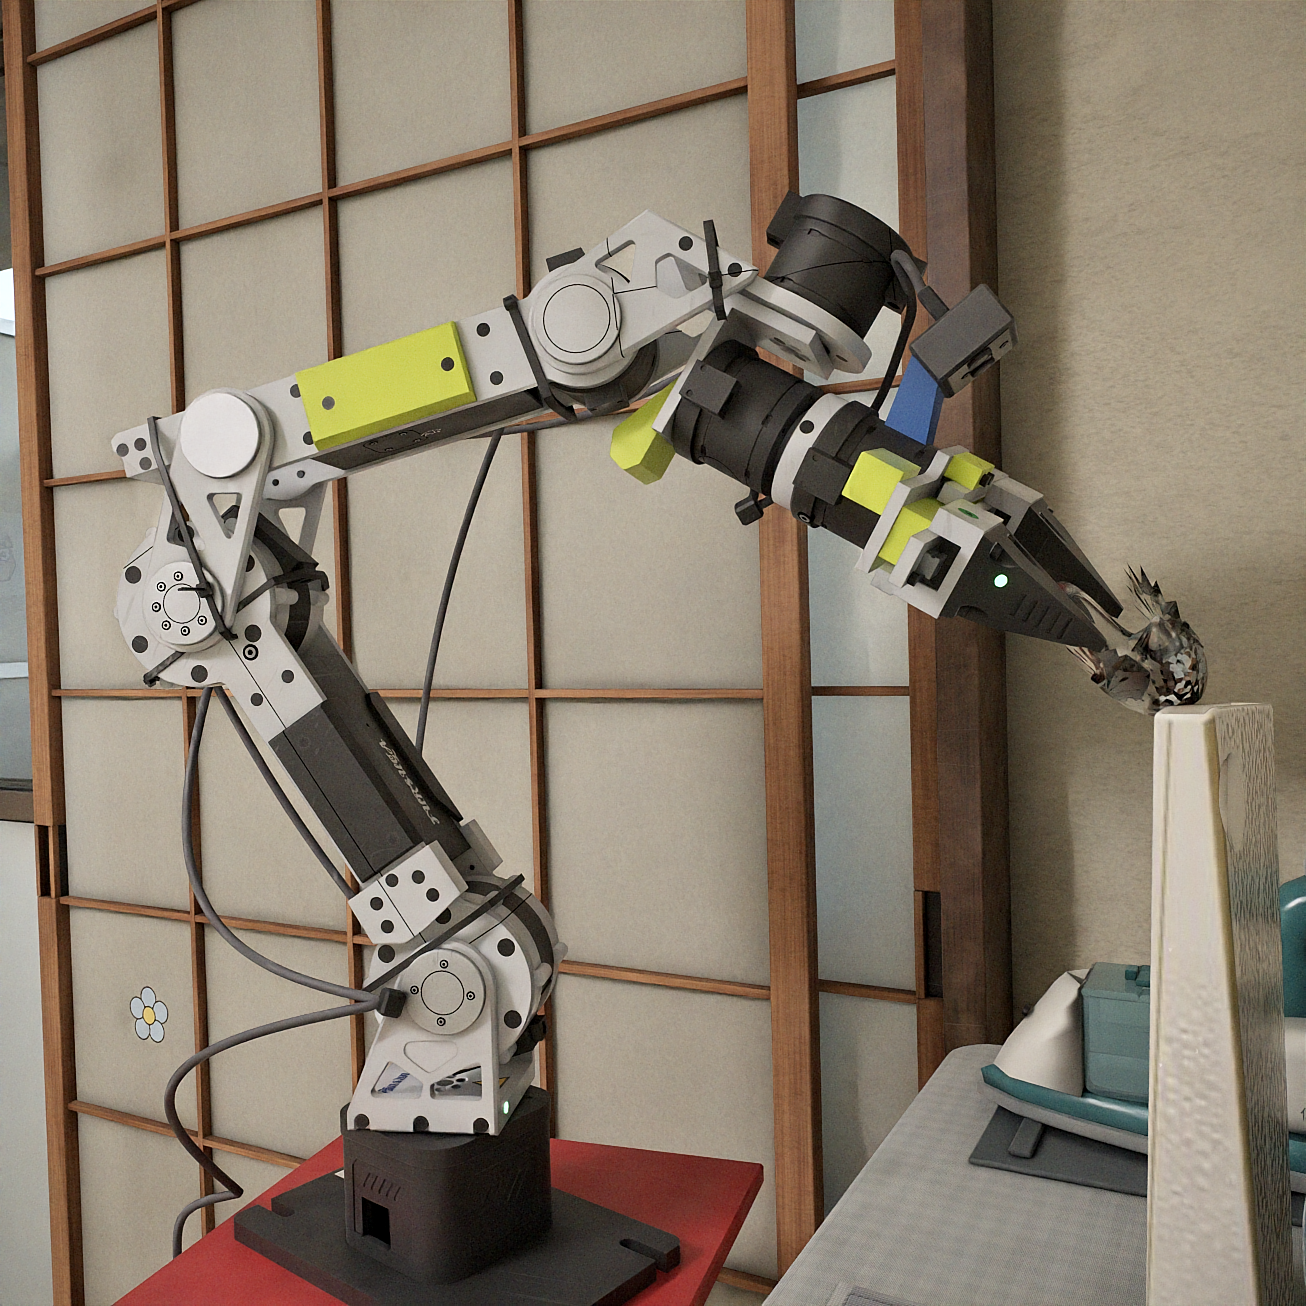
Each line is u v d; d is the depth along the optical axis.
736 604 0.905
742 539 0.901
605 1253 0.573
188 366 1.184
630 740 0.954
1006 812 0.856
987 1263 0.498
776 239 0.560
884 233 0.532
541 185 0.977
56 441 1.286
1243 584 0.788
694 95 0.895
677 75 0.914
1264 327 0.777
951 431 0.788
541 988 0.578
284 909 1.145
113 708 1.256
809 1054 0.870
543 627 0.990
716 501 0.910
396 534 1.063
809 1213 0.874
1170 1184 0.409
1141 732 0.821
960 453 0.528
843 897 0.906
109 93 1.227
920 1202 0.552
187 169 1.175
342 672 0.616
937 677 0.798
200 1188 1.198
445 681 1.042
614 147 0.943
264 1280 0.576
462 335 0.556
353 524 1.087
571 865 0.985
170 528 0.574
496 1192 0.571
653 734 0.943
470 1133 0.560
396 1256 0.563
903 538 0.479
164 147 1.172
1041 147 0.840
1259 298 0.778
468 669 1.029
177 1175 1.232
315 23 1.089
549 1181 0.601
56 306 1.279
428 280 1.036
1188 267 0.798
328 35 1.076
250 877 1.166
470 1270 0.557
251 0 1.126
